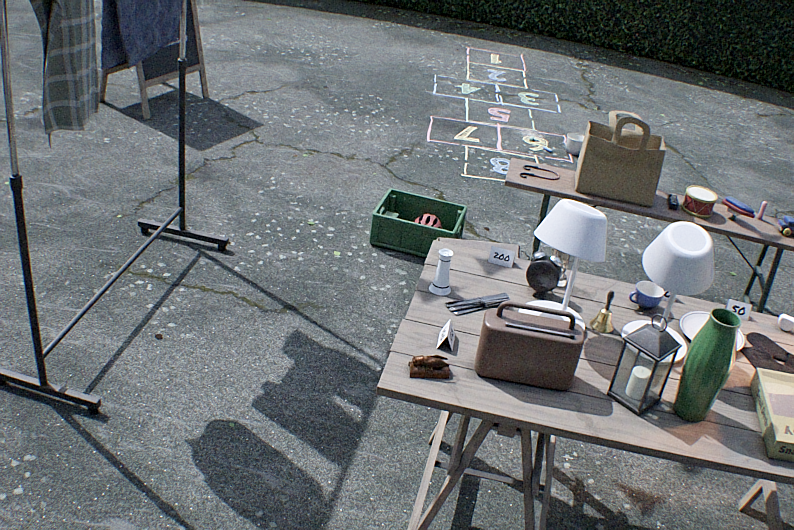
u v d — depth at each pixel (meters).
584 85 6.564
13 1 7.050
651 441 1.951
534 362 2.036
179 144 3.616
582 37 7.601
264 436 2.873
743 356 2.296
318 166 4.712
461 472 2.174
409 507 2.677
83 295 3.426
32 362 3.026
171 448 2.763
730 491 2.877
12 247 3.664
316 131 5.127
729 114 6.510
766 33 7.142
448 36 7.247
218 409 2.957
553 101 6.128
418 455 2.886
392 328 3.498
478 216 4.428
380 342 3.408
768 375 2.122
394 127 5.319
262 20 7.062
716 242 4.529
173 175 4.430
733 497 2.851
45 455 2.645
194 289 3.564
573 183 3.788
